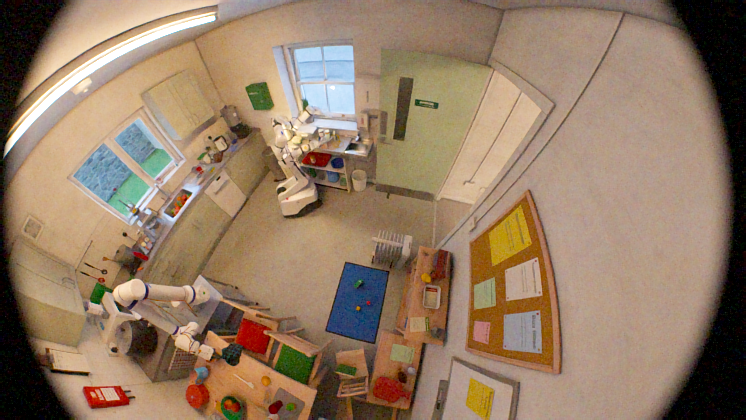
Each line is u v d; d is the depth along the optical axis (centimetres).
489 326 64.8
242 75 177.7
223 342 100.9
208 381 79.5
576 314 28.4
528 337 41.3
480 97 134.9
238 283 196.6
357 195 283.1
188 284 170.8
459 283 114.2
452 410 57.9
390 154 218.2
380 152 219.6
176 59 124.4
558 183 47.0
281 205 235.8
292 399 82.6
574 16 26.2
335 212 264.2
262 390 83.9
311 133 237.2
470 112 146.3
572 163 40.8
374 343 163.3
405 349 128.9
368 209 267.2
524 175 68.5
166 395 54.7
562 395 19.7
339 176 292.3
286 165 198.1
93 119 60.1
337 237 240.1
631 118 18.0
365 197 280.7
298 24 123.2
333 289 199.1
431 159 207.5
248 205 272.5
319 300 190.9
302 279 205.2
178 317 111.7
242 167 245.1
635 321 12.0
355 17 113.2
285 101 203.9
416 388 112.8
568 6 26.2
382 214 261.9
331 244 233.9
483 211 105.5
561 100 44.3
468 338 77.2
